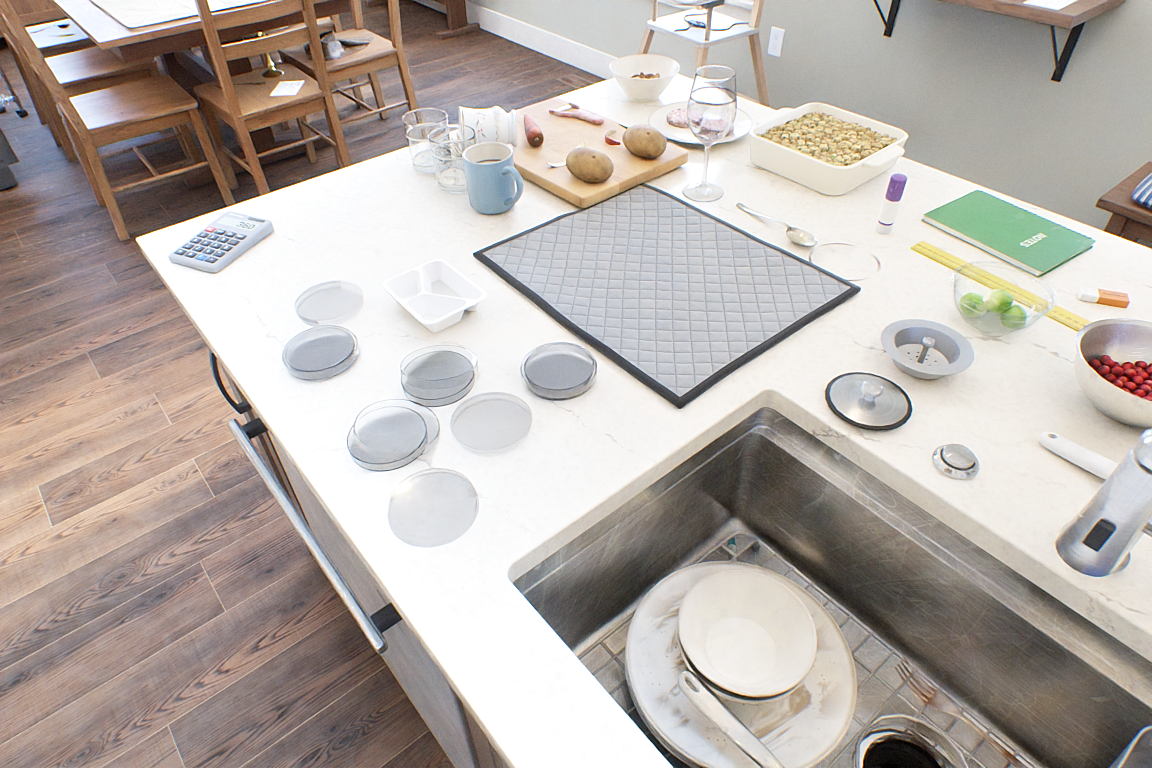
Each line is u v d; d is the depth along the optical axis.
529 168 1.334
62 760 1.484
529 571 0.782
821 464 0.923
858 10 2.899
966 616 0.824
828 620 0.901
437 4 5.251
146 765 1.473
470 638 0.682
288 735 1.511
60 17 4.880
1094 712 0.745
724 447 0.946
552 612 0.866
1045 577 0.733
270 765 1.468
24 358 2.442
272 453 1.380
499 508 0.794
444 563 0.743
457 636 0.684
